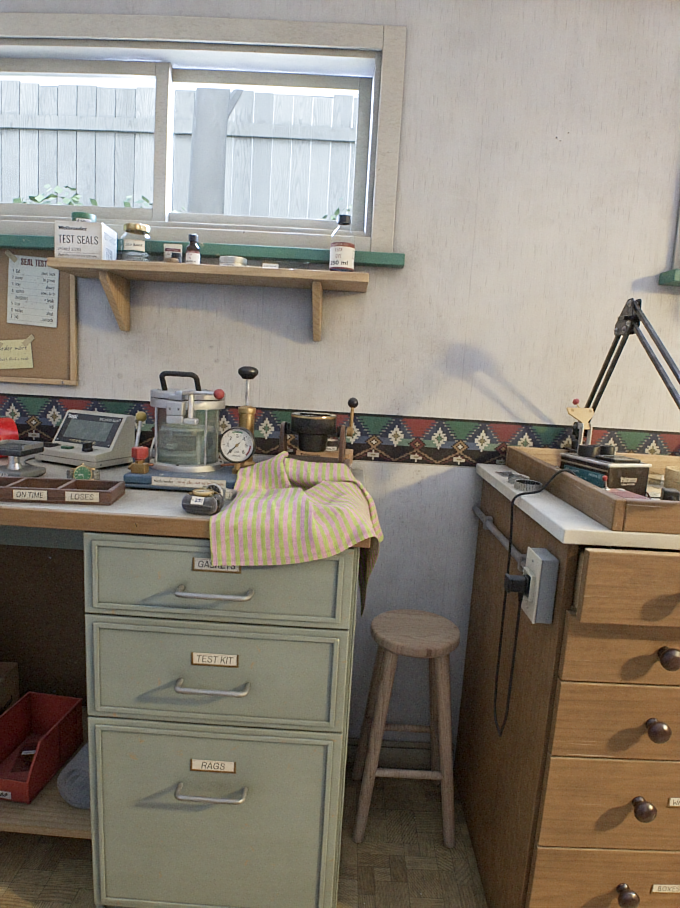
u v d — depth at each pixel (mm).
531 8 1388
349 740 1682
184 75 1505
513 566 1234
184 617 1009
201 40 1401
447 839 1406
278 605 1003
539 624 1054
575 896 1023
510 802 1147
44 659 1629
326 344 1519
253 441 1219
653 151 1434
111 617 1012
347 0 1392
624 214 1458
